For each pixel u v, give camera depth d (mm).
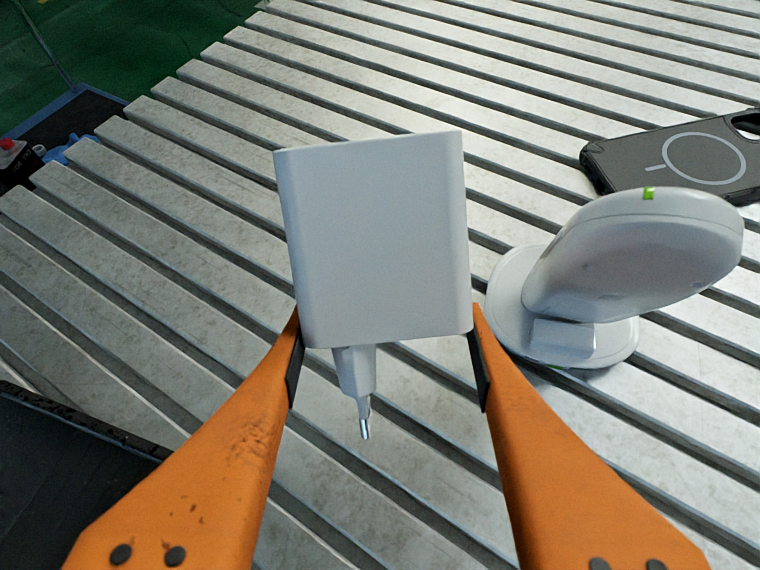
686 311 293
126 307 339
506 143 398
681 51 439
